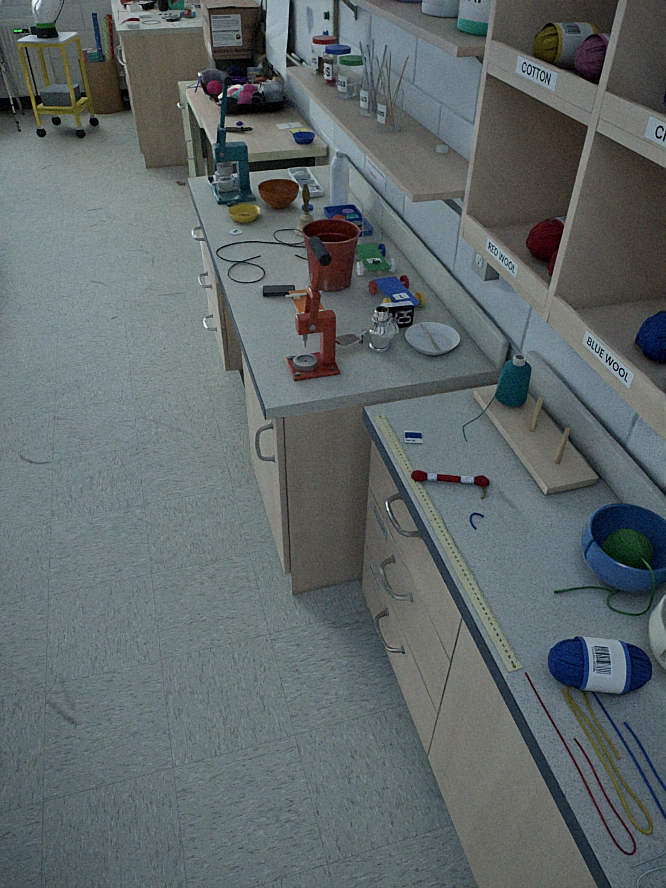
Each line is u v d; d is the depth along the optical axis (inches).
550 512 48.51
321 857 58.01
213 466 95.16
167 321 124.36
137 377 111.02
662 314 34.49
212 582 80.04
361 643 74.09
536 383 58.02
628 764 34.95
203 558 82.75
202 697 69.07
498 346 63.48
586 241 36.60
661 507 45.15
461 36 48.89
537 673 38.89
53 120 213.16
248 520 87.56
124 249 146.82
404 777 63.25
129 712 67.72
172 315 125.99
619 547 42.45
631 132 30.07
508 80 38.93
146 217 159.88
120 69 228.94
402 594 59.29
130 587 79.32
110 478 93.08
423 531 47.71
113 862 57.44
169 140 181.84
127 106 231.25
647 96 32.00
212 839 58.97
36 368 112.64
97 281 135.72
